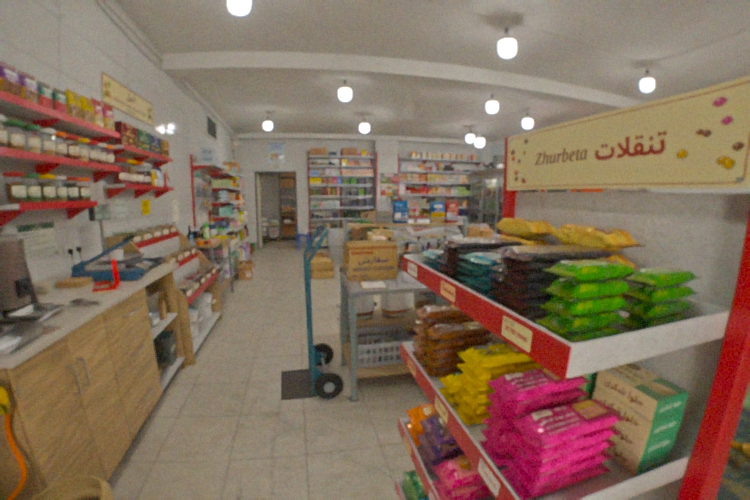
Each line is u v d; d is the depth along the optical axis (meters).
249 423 1.871
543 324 0.335
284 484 1.423
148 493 1.287
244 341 3.049
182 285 2.715
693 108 0.341
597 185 0.513
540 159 0.652
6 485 0.869
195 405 2.017
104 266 1.950
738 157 0.300
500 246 0.584
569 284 0.320
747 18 2.222
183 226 4.087
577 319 0.317
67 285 1.626
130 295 1.663
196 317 2.875
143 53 2.747
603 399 0.435
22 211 1.290
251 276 5.499
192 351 2.533
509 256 0.400
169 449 1.593
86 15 1.844
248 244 7.503
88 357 1.236
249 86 4.539
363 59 3.613
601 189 5.495
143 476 1.383
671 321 0.350
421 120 6.805
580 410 0.380
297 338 3.138
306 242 8.968
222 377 2.389
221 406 2.026
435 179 9.058
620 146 0.460
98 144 1.953
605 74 3.632
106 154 2.074
